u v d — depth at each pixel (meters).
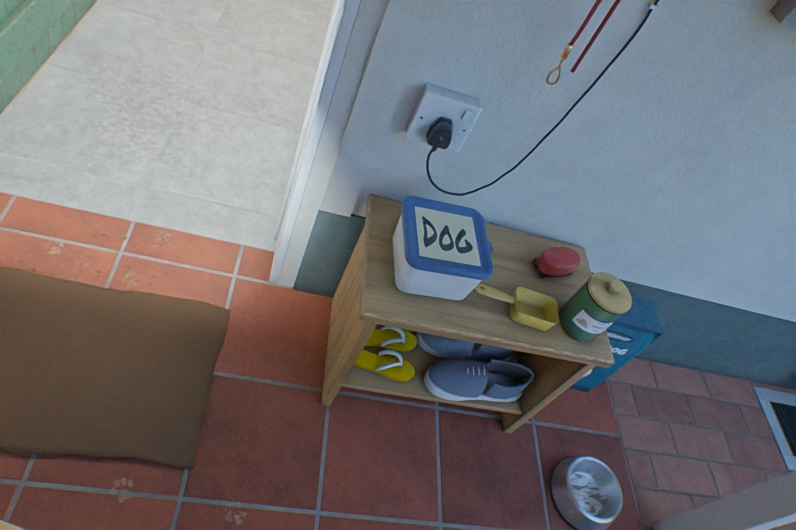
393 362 1.412
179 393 1.307
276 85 2.140
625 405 1.765
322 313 1.588
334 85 1.095
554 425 1.629
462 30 1.007
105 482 1.153
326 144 1.208
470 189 1.311
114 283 1.426
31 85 1.727
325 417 1.406
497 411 1.589
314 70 2.283
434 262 1.078
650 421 1.761
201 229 1.619
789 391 2.083
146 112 1.824
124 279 1.443
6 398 1.178
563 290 1.315
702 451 1.758
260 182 1.809
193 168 1.748
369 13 0.983
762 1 0.965
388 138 1.196
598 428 1.674
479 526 1.370
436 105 1.085
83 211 1.522
